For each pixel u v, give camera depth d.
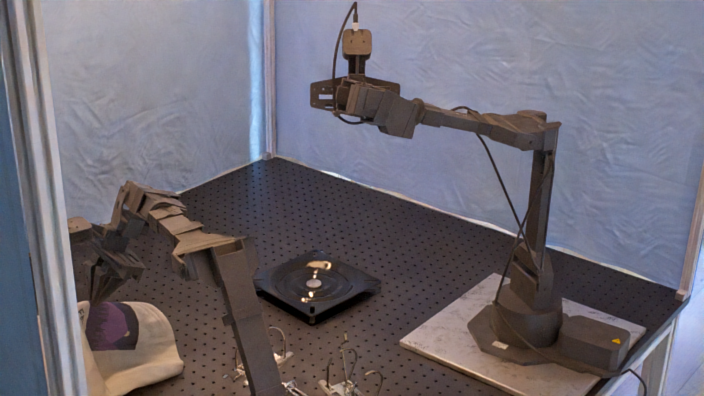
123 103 2.235
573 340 1.770
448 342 1.843
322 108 1.637
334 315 1.946
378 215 2.362
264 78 2.605
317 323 1.913
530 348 1.812
